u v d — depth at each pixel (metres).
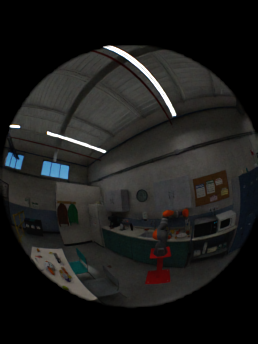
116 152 3.452
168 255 0.842
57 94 0.908
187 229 1.369
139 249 1.555
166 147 2.186
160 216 2.015
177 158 1.967
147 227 2.150
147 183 2.410
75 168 4.377
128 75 1.093
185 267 0.792
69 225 2.234
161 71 0.864
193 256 0.878
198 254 0.827
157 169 2.282
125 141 3.150
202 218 1.247
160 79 1.161
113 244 2.080
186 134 1.835
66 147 3.754
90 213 2.910
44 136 2.231
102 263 1.362
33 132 1.572
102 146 4.296
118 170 3.209
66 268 0.375
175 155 2.008
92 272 0.882
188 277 0.423
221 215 0.902
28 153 1.858
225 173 1.101
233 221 0.537
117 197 2.592
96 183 4.089
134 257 1.571
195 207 1.517
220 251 0.444
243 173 0.576
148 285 0.560
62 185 2.462
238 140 0.715
